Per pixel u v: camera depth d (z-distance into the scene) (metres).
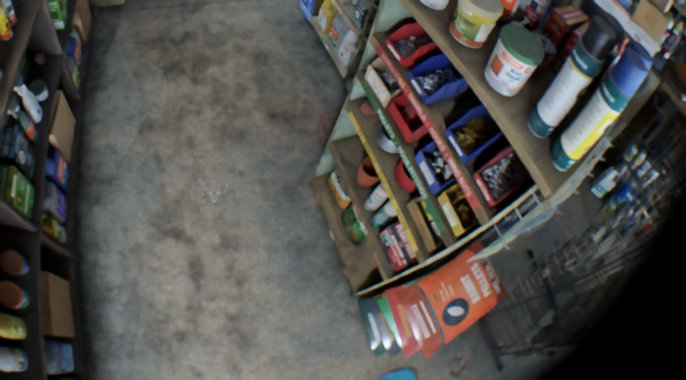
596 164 1.311
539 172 0.390
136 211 1.507
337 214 1.437
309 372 0.761
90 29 2.539
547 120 0.437
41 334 0.563
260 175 1.748
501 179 0.556
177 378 0.733
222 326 0.999
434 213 0.692
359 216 1.112
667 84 0.773
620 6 0.504
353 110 1.222
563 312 0.468
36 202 1.026
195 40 2.686
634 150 0.894
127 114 2.054
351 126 1.393
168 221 1.480
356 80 1.201
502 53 0.562
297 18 2.966
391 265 0.886
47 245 1.023
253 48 2.636
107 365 0.733
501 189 0.527
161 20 2.873
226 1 3.138
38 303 0.665
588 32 0.356
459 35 0.719
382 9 1.023
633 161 0.885
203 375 0.759
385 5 1.016
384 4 1.013
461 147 0.647
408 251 0.838
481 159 0.639
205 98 2.212
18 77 1.243
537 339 0.420
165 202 1.574
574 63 0.383
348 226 1.315
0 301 0.579
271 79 2.374
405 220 0.820
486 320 0.716
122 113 2.056
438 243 0.717
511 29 0.584
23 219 0.852
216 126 2.028
